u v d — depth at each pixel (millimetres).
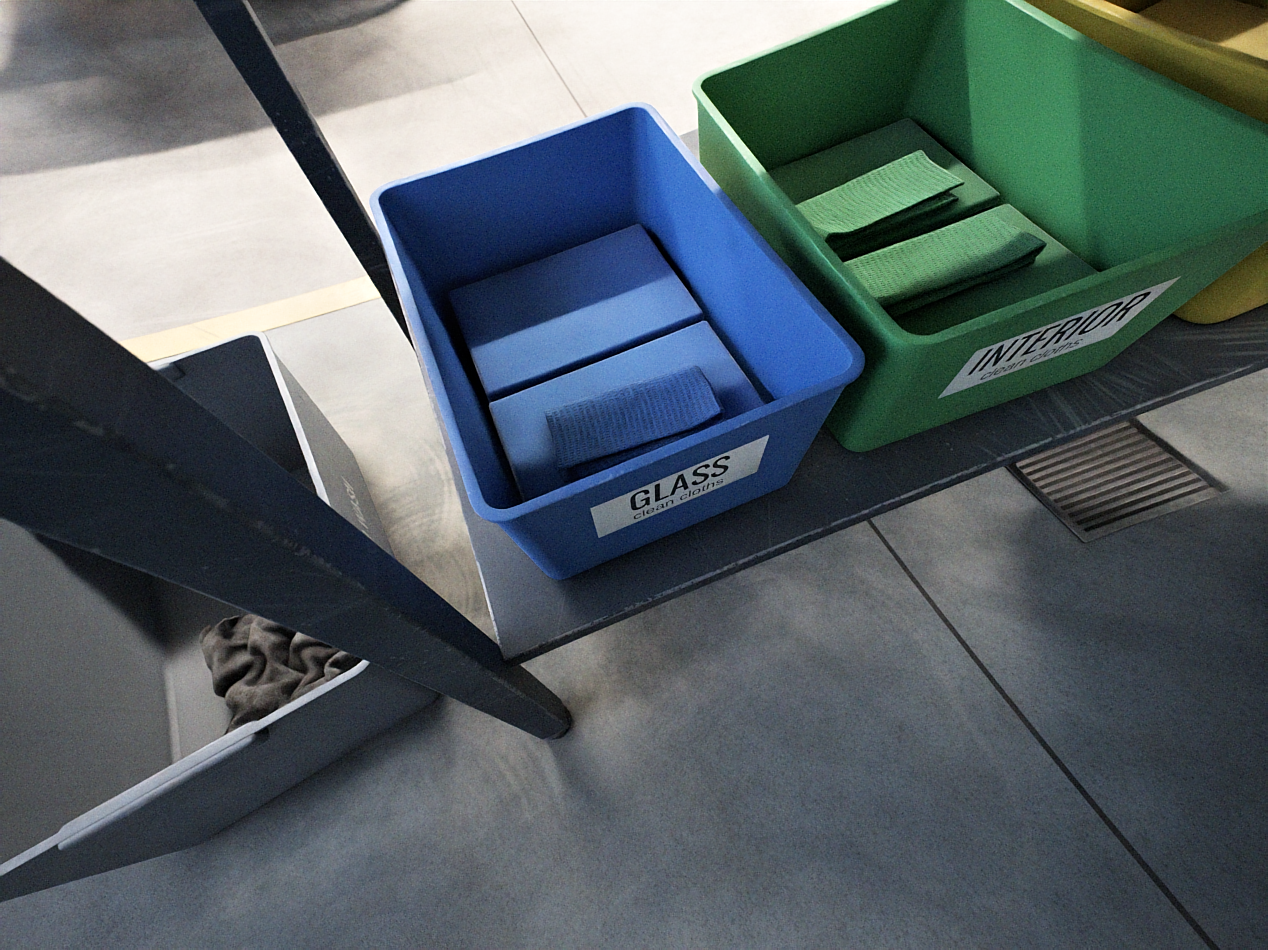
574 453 479
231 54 607
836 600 806
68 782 673
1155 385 553
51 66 1784
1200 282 468
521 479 491
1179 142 484
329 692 571
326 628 276
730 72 590
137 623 858
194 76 1734
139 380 173
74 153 1572
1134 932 625
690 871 670
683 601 827
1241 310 565
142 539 186
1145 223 513
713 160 596
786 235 501
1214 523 816
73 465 157
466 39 1738
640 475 388
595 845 692
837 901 647
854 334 453
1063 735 706
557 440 487
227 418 891
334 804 746
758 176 503
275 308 1242
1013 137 592
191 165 1525
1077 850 655
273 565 220
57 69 1775
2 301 143
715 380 524
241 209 1424
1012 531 833
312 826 738
